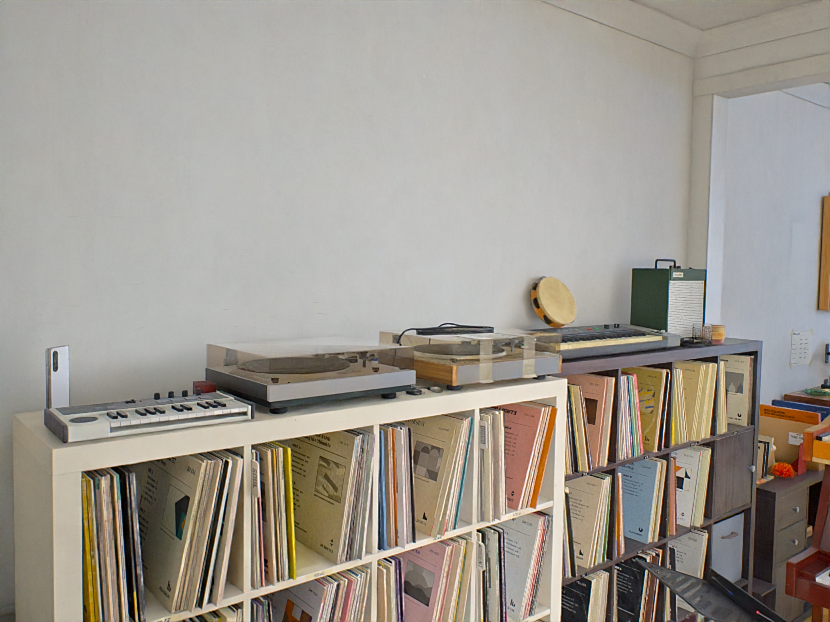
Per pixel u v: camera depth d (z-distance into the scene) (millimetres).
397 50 2383
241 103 2042
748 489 3260
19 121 1690
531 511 2184
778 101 4139
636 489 2841
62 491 1330
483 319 2706
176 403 1572
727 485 3131
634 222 3295
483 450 2038
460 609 2001
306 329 2218
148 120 1880
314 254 2222
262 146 2091
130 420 1427
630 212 3271
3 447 1705
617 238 3218
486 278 2705
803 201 4421
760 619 2412
